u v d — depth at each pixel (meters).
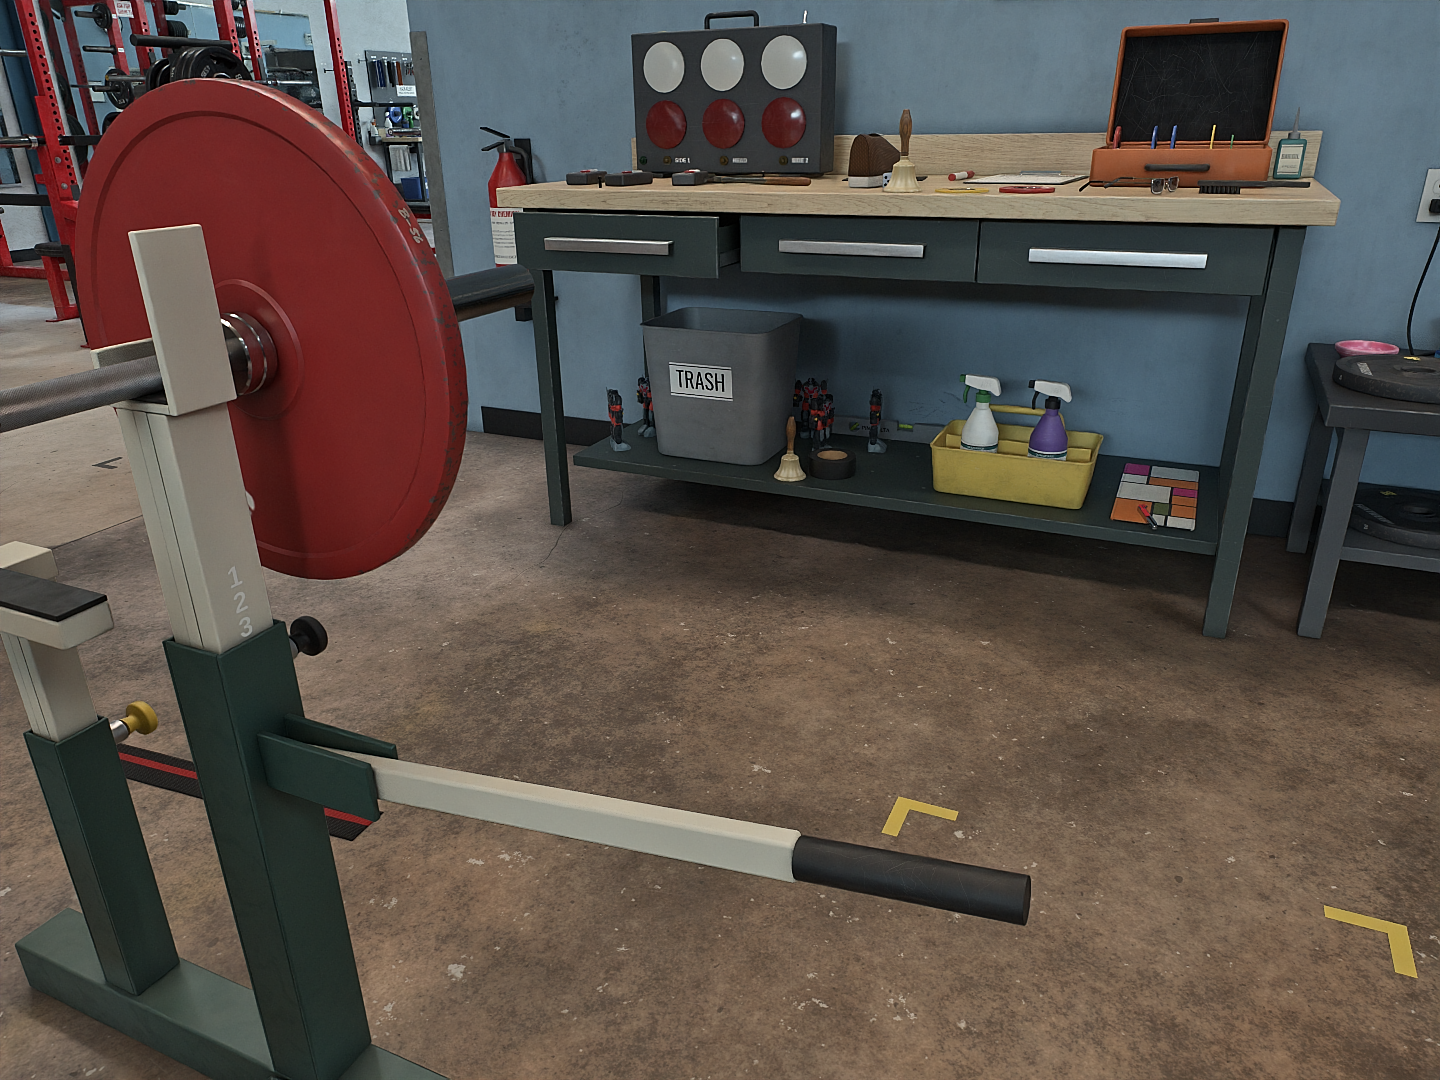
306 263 0.844
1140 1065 1.197
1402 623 2.209
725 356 2.575
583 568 2.554
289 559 0.985
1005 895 0.652
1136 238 1.956
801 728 1.869
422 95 3.288
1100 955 1.354
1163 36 2.307
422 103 3.298
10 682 2.074
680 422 2.716
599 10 2.937
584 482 3.161
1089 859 1.529
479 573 2.536
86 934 1.316
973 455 2.394
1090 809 1.638
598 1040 1.243
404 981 1.333
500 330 3.495
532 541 2.724
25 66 8.573
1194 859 1.525
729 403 2.627
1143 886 1.474
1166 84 2.315
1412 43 2.194
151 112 0.852
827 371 3.039
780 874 0.731
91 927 1.204
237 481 0.881
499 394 3.597
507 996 1.308
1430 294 2.340
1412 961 1.335
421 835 1.606
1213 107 2.281
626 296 3.238
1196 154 2.048
